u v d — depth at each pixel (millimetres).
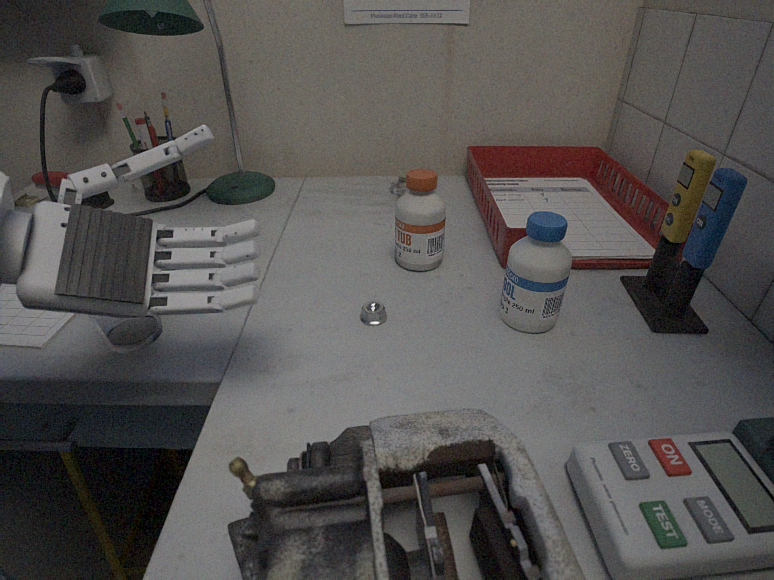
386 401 418
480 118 837
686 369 447
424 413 348
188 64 782
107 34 751
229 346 483
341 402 418
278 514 258
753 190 499
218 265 370
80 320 521
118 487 1145
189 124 842
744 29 502
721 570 275
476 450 295
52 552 900
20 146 861
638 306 528
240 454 371
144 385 445
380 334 498
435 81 800
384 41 763
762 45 477
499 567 249
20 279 293
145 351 476
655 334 493
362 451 292
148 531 1193
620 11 733
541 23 745
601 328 502
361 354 471
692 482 304
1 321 513
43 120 680
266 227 716
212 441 382
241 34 755
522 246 464
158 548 307
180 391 450
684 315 507
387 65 785
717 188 419
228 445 379
